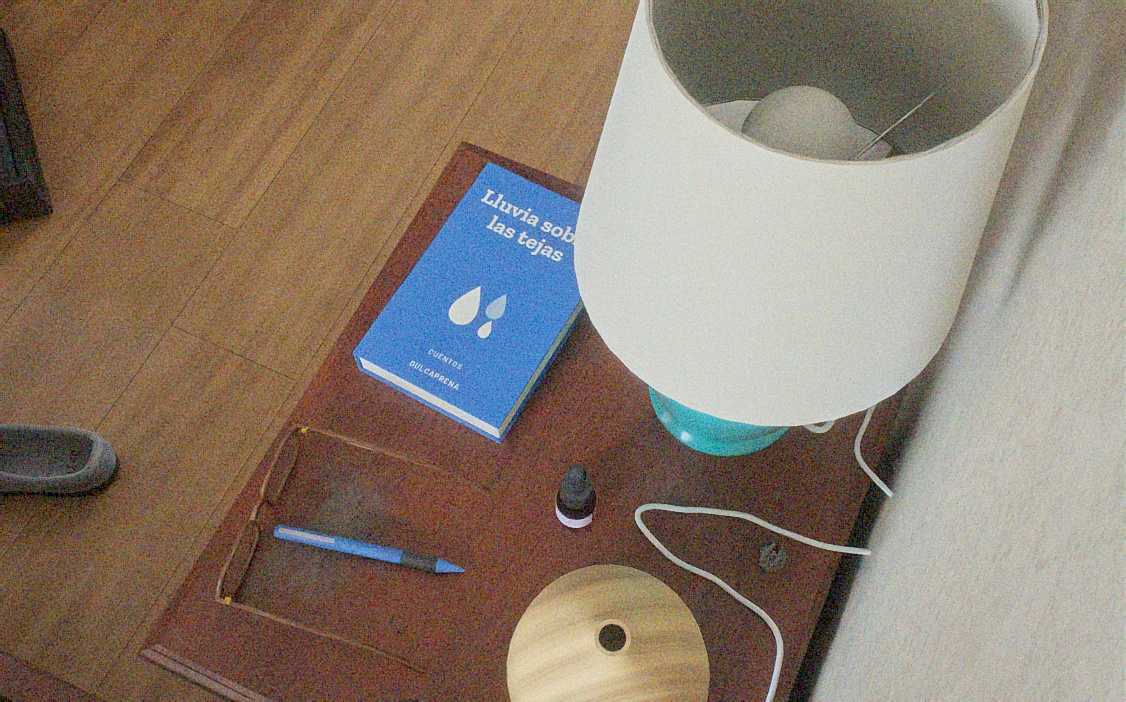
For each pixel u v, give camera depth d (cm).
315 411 89.6
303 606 83.2
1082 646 31.4
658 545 84.1
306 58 174.1
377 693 80.5
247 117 169.6
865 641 68.4
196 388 151.2
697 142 50.8
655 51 50.9
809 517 85.2
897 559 69.4
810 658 93.2
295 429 85.5
